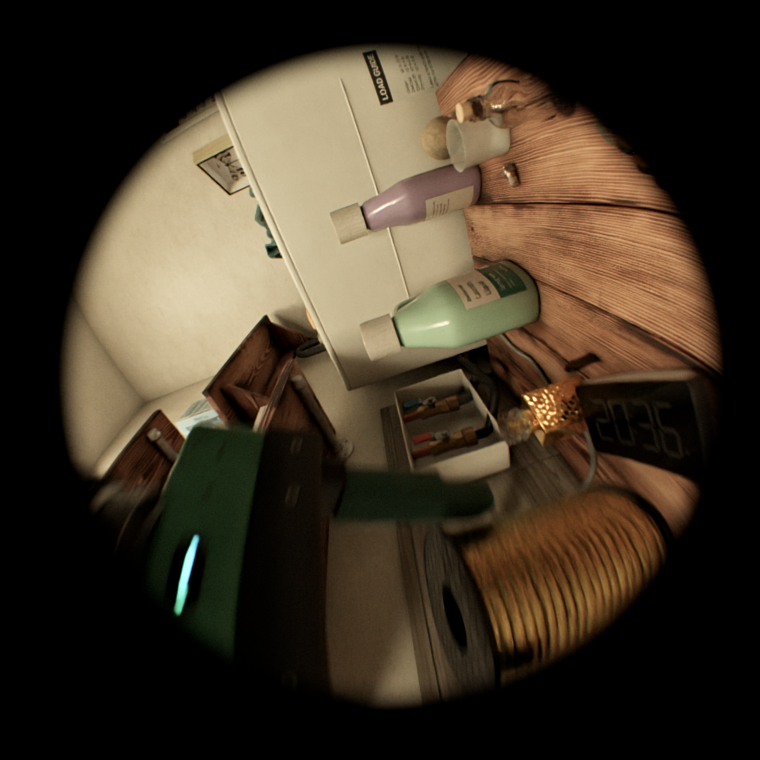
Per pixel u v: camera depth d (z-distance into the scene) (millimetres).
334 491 110
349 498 109
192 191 1066
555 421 321
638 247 203
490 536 118
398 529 476
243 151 486
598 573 100
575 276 299
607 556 104
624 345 259
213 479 82
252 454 94
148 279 1209
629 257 216
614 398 256
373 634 361
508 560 105
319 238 583
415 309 429
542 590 96
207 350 1419
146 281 1212
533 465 494
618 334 263
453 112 418
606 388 263
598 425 292
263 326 1245
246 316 1361
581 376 352
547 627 89
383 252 612
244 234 1182
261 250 1225
